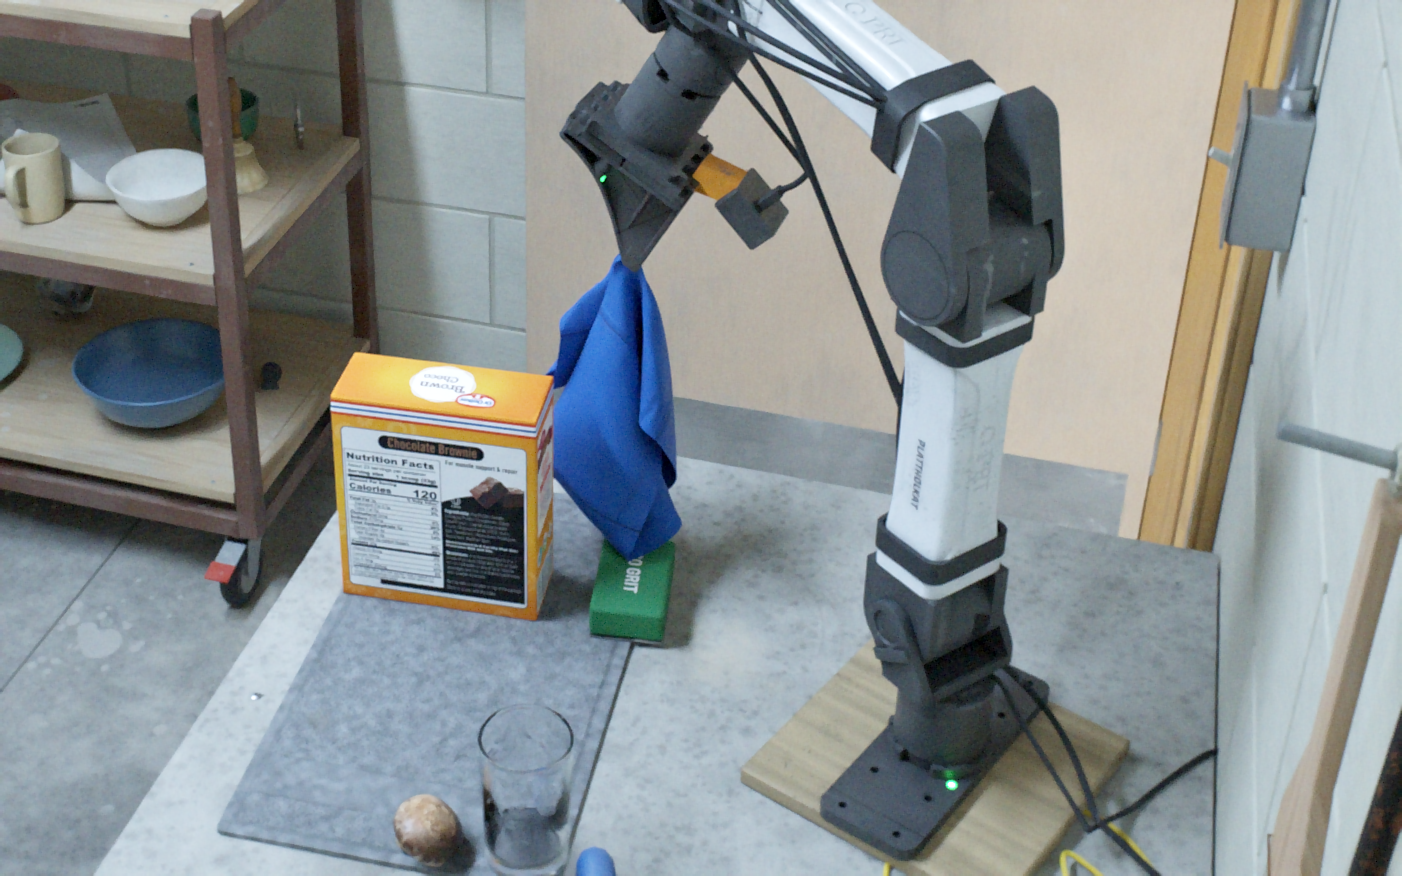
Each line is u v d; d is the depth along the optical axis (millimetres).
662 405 1433
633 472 1453
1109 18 2392
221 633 2743
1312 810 631
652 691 1396
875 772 1299
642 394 1434
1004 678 1371
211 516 2731
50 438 2815
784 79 2564
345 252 3099
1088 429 2665
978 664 1284
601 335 1432
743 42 1131
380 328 3148
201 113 2417
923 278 1130
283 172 2782
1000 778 1301
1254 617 1258
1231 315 1509
